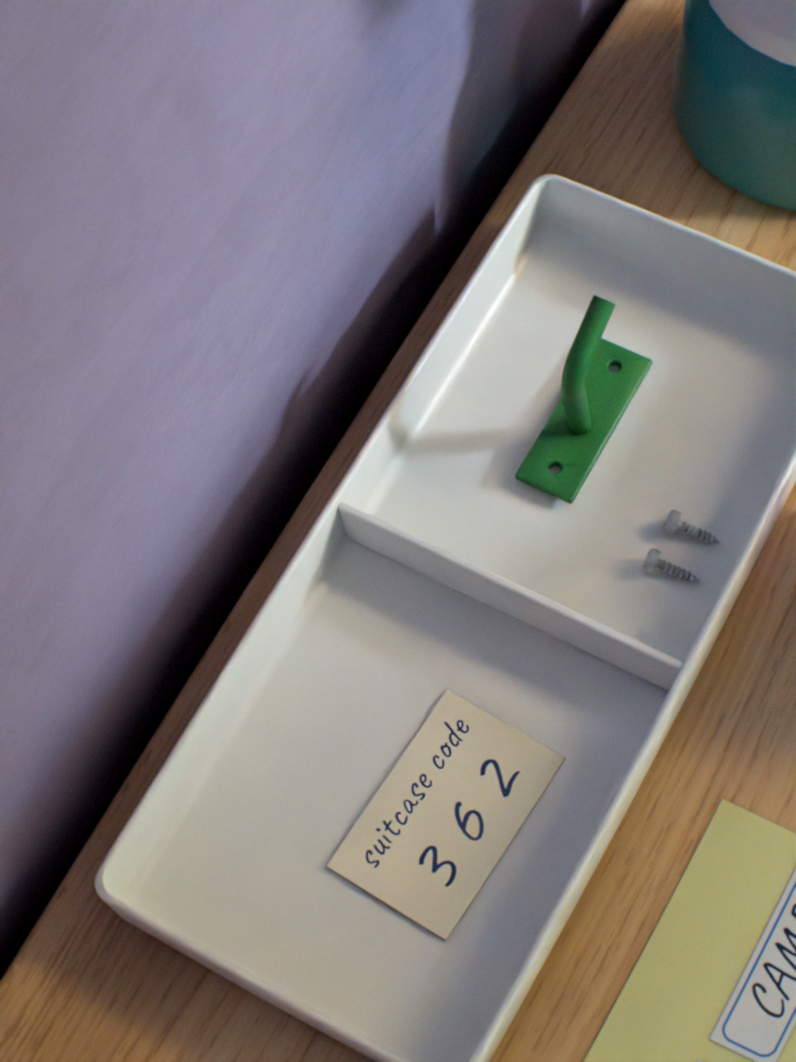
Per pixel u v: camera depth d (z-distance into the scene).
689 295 0.613
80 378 0.449
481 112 0.632
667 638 0.558
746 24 0.564
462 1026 0.509
